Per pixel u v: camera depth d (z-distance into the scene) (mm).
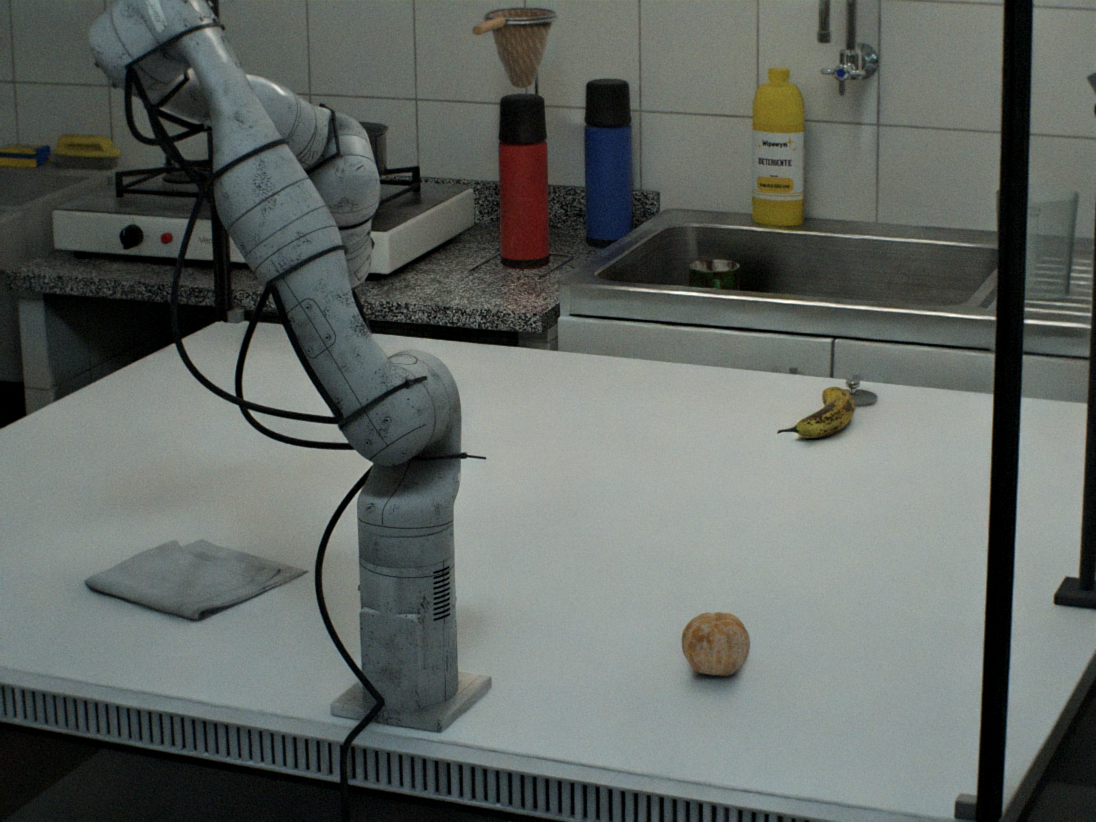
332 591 2839
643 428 3394
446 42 4346
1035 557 2905
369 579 2475
